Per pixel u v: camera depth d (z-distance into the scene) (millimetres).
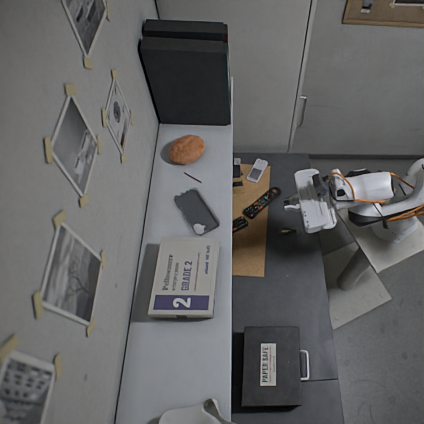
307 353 1222
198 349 809
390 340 2145
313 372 1234
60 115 525
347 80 2167
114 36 755
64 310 528
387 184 978
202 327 835
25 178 440
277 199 1585
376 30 1893
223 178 1057
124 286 799
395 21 1845
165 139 1112
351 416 1919
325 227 972
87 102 619
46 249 485
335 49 1976
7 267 405
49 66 498
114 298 737
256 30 1213
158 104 1071
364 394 1980
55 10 516
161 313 804
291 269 1421
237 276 1385
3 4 403
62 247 524
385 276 2356
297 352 1201
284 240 1484
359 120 2474
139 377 770
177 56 933
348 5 1750
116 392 742
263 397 1122
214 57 941
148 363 785
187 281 847
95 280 639
